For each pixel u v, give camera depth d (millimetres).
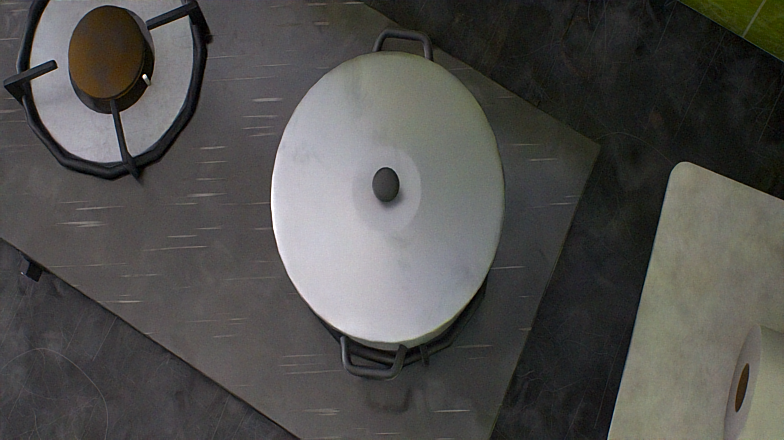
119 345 1284
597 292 1267
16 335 1291
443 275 1023
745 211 1264
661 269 1257
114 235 1221
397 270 1022
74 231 1224
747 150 1287
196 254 1213
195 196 1224
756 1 1230
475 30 1328
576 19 1324
